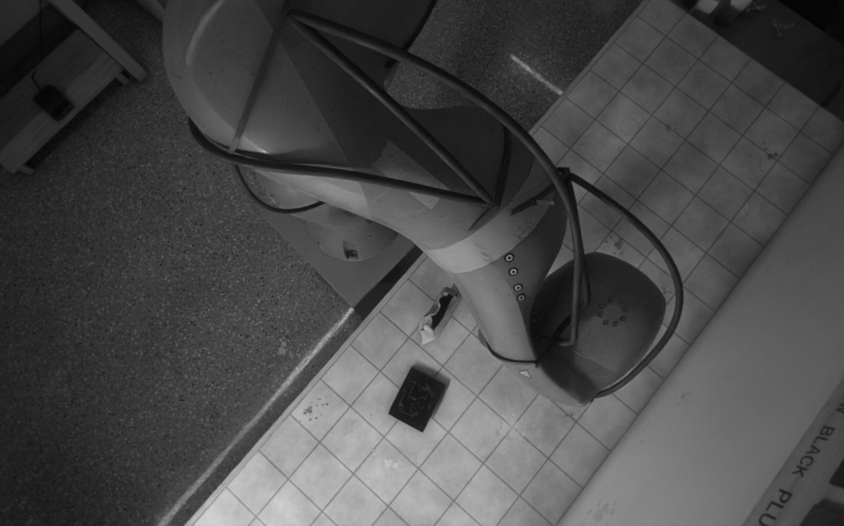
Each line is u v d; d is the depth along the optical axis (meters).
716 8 1.219
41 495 1.772
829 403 0.558
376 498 0.922
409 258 1.909
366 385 0.960
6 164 1.904
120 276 1.918
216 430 1.809
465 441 0.939
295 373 1.845
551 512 0.915
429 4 0.312
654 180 1.033
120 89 2.065
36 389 1.841
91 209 1.969
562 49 2.084
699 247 1.006
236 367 1.850
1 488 1.777
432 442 0.939
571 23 2.107
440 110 0.331
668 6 1.108
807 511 0.484
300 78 0.255
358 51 0.266
